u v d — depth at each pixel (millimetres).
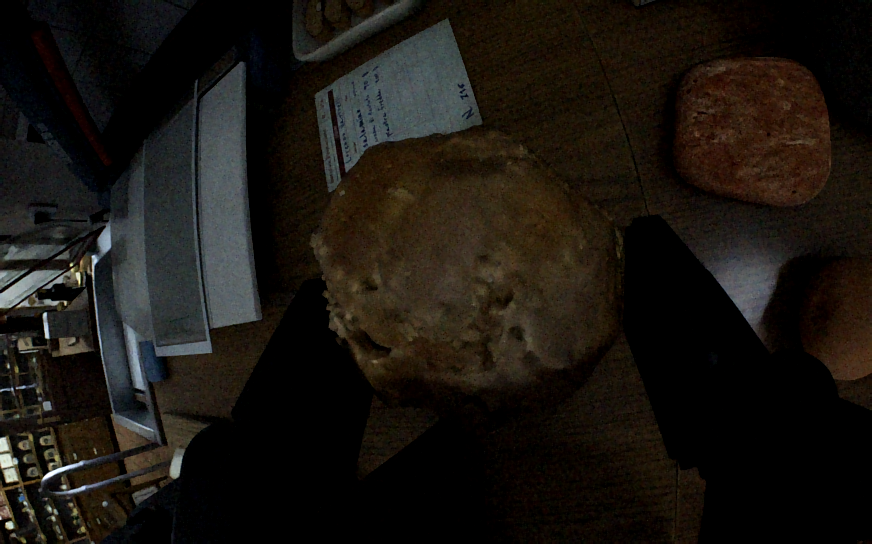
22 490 2062
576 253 54
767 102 142
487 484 260
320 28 308
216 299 312
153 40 334
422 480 181
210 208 316
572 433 232
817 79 135
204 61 404
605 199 222
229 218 300
